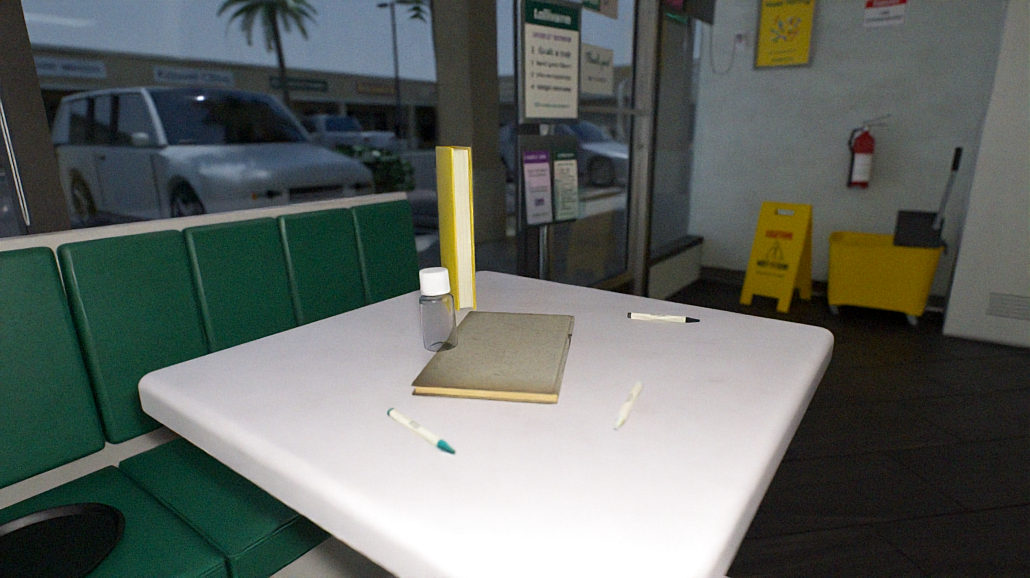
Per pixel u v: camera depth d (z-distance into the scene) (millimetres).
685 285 3790
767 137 3548
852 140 3283
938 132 3043
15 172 981
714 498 380
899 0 3010
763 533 1452
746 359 611
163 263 1062
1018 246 2587
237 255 1174
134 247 1023
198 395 540
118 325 1007
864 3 3110
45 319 924
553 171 1743
